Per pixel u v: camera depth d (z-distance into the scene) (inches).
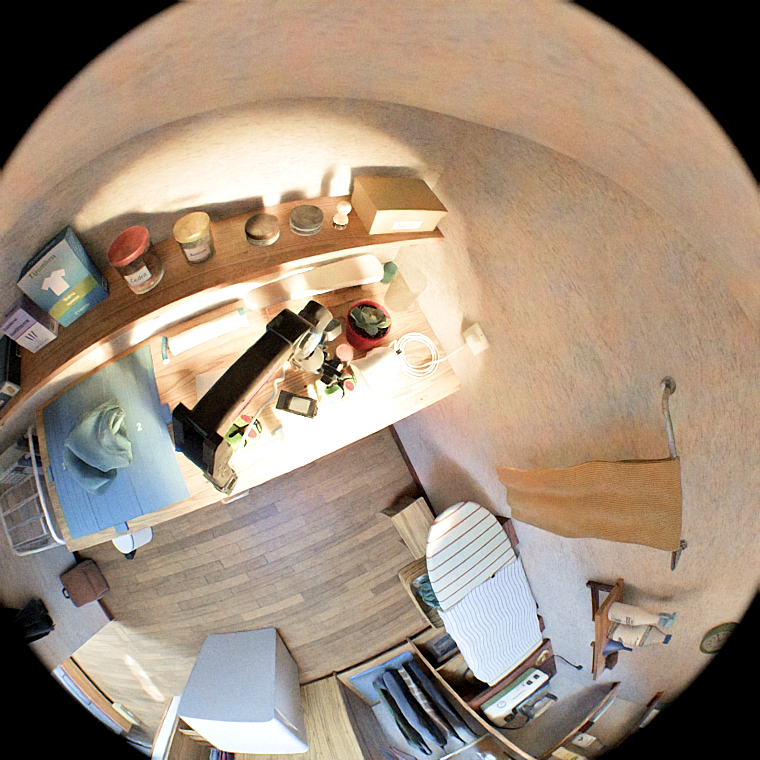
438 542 31.18
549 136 7.65
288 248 19.46
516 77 2.20
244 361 14.73
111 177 7.72
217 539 50.08
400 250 37.53
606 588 18.94
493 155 17.58
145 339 26.63
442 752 16.40
